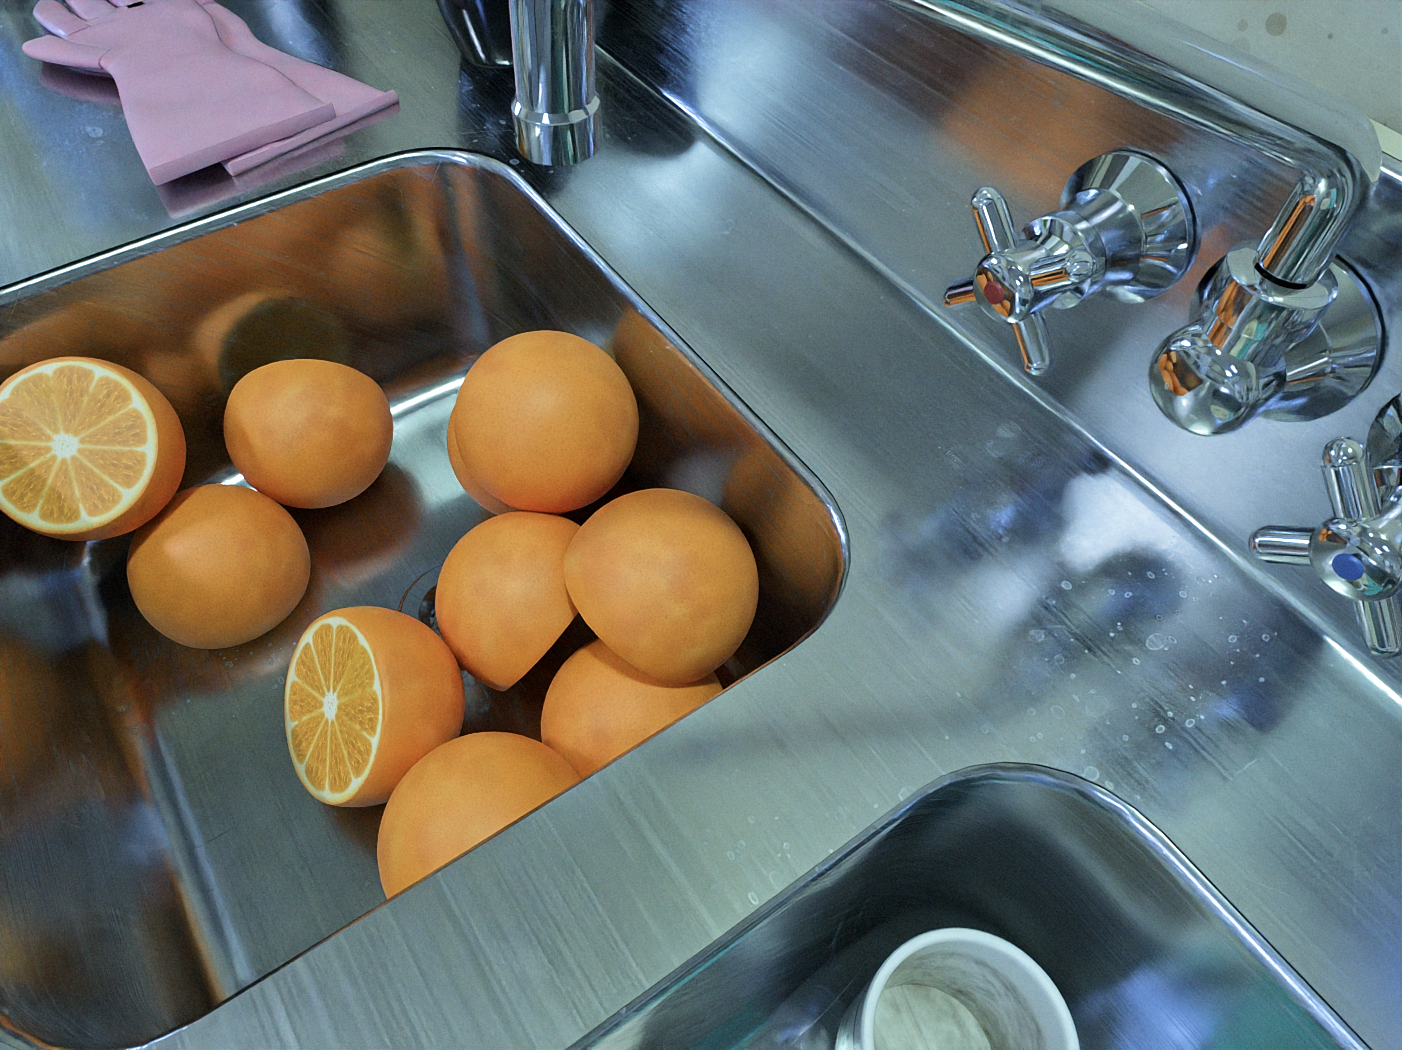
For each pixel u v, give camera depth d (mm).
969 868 384
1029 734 318
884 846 321
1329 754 316
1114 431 392
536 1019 261
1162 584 358
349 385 537
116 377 468
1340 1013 265
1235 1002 298
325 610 542
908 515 376
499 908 280
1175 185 314
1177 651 340
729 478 451
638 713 433
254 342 552
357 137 538
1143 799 305
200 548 490
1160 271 327
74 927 339
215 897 439
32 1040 256
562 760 420
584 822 297
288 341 565
